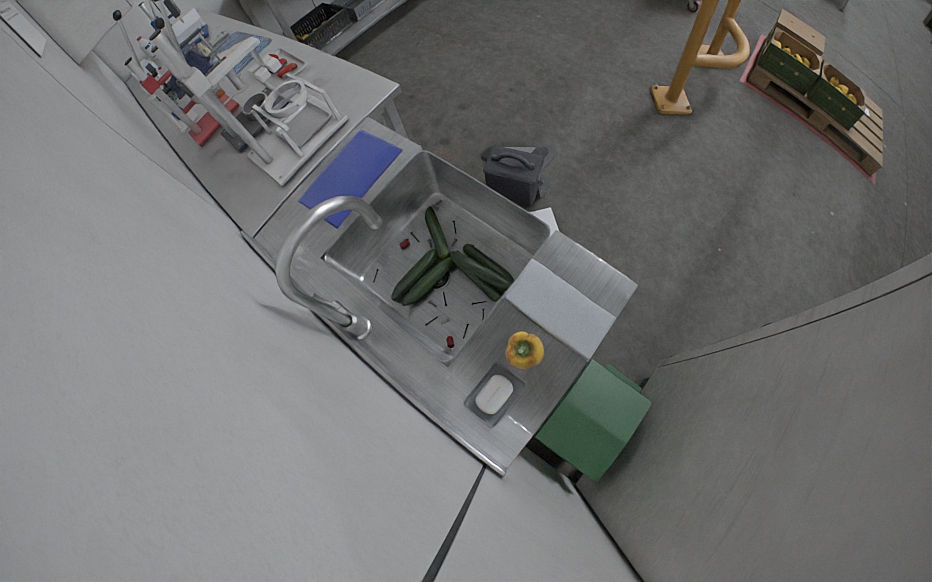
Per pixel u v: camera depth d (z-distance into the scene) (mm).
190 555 107
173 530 111
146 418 156
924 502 149
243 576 120
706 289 1666
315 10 2208
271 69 815
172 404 187
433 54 2345
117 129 604
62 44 536
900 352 297
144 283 274
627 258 1757
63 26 502
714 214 1781
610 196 1868
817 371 476
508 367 801
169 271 347
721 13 2321
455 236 1126
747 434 574
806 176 1795
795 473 385
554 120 2055
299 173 1030
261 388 314
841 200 1721
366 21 2284
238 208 1020
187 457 161
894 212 1645
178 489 136
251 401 278
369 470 334
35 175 186
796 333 609
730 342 920
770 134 1908
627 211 1833
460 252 1081
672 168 1888
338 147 1042
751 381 682
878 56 2138
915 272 320
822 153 1834
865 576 163
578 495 1171
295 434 290
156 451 143
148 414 160
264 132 1111
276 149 1044
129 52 1418
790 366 568
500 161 1720
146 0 1291
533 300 830
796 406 481
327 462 288
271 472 215
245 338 385
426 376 812
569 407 1082
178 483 139
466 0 2542
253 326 440
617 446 1030
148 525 102
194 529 122
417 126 2138
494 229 1119
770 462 457
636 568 578
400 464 407
